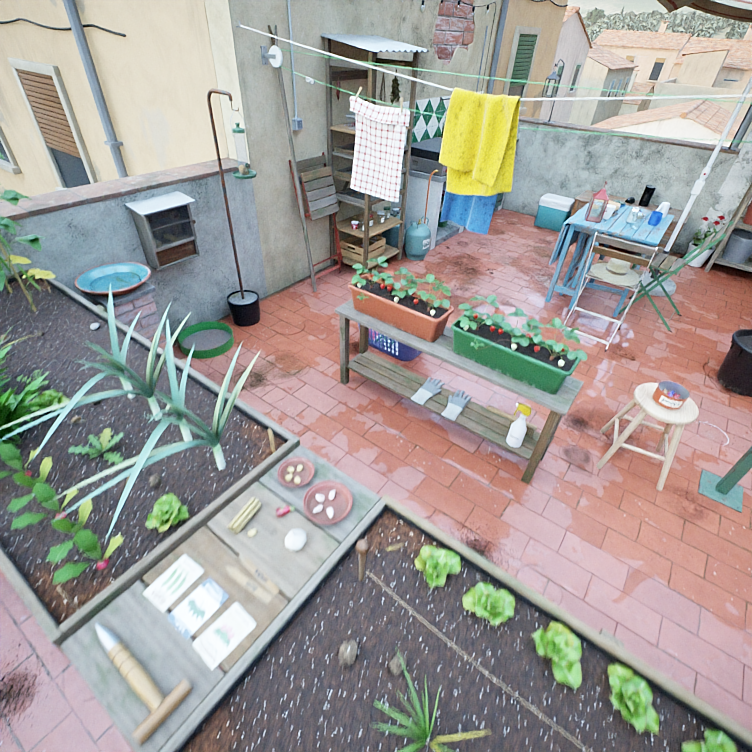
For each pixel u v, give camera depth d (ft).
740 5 8.240
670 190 15.255
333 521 3.774
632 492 7.395
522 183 18.107
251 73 9.034
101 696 2.799
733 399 9.477
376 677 2.995
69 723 4.663
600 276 10.432
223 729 2.736
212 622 3.171
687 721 2.880
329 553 3.626
